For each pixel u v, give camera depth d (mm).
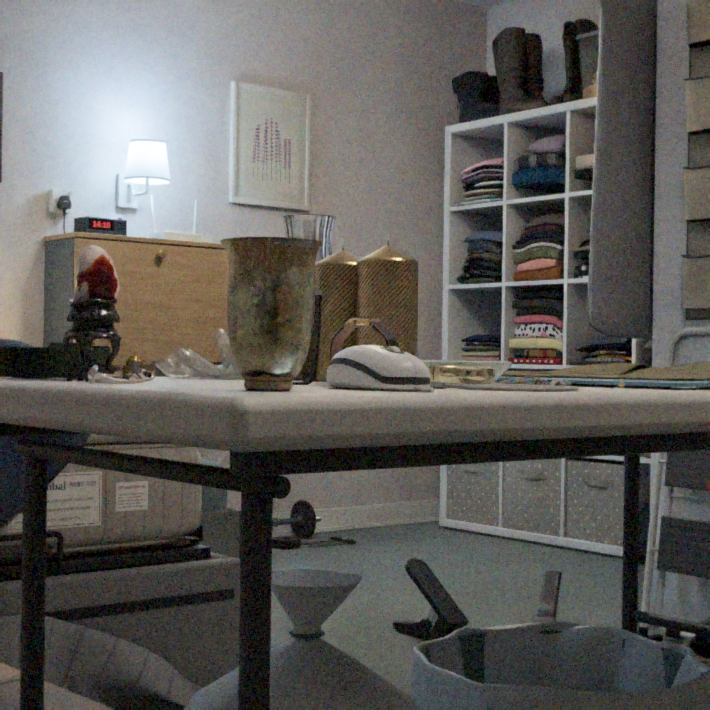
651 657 1599
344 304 1381
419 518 5793
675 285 3513
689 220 3421
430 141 5835
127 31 4828
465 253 5639
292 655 1240
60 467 2469
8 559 2471
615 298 3573
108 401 988
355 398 915
